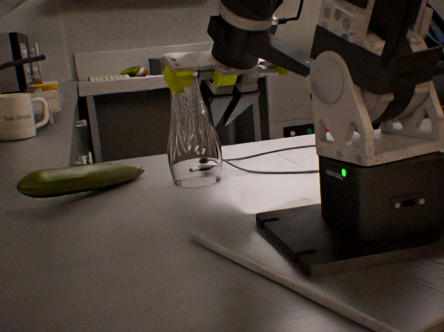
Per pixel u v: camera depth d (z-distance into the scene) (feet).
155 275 1.416
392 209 1.357
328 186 1.494
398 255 1.298
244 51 1.925
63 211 2.063
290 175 2.280
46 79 10.913
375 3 1.290
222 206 1.943
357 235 1.381
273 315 1.164
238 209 1.893
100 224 1.869
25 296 1.371
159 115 11.574
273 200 1.959
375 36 1.344
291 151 2.738
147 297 1.299
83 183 2.212
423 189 1.371
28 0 10.573
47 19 10.711
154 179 2.423
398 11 1.167
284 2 11.424
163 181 2.373
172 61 1.915
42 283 1.437
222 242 1.520
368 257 1.280
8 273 1.526
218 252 1.508
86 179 2.221
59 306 1.299
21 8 10.571
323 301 1.175
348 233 1.411
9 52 7.168
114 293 1.337
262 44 1.837
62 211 2.065
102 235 1.757
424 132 1.461
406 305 1.103
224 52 1.945
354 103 1.326
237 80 2.089
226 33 1.892
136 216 1.919
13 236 1.833
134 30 11.125
